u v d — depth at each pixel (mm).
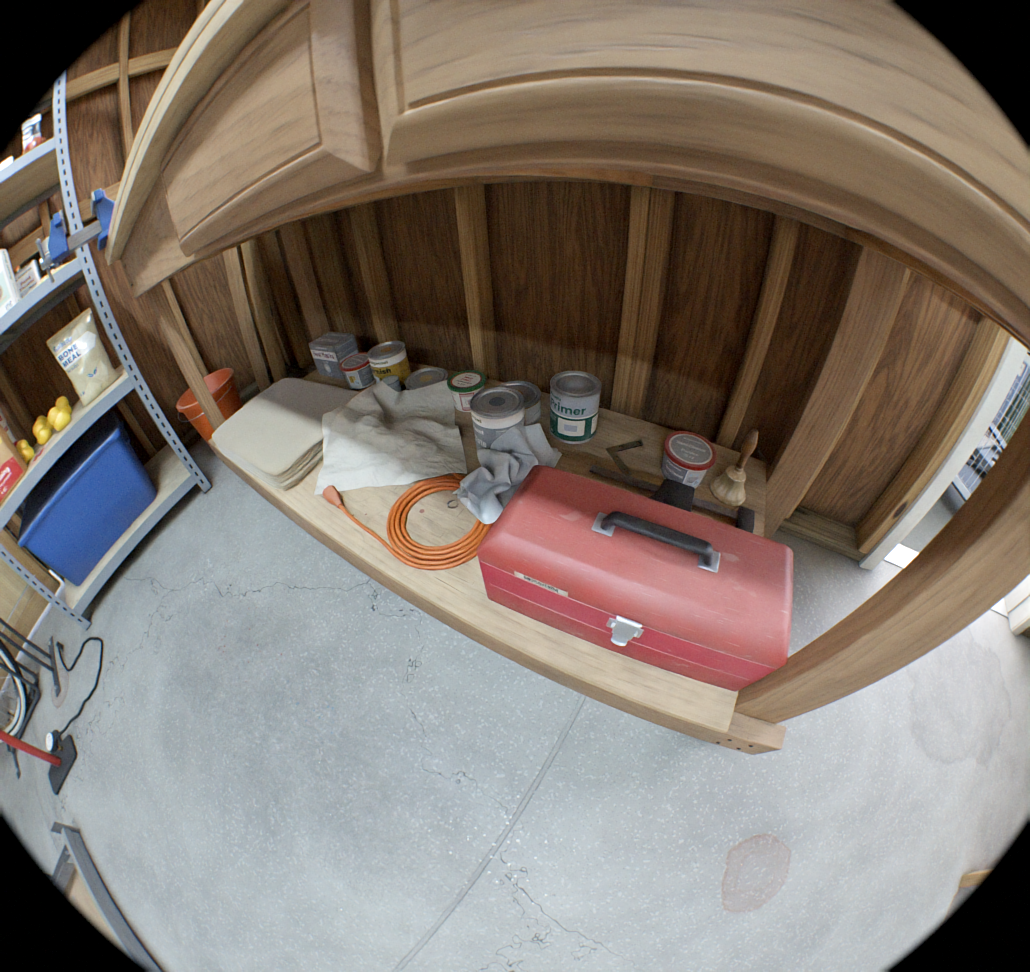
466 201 673
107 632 605
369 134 104
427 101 80
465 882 357
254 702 566
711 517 630
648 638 400
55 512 495
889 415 540
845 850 253
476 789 486
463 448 795
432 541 626
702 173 78
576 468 736
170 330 634
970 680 364
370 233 886
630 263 622
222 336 1275
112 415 767
